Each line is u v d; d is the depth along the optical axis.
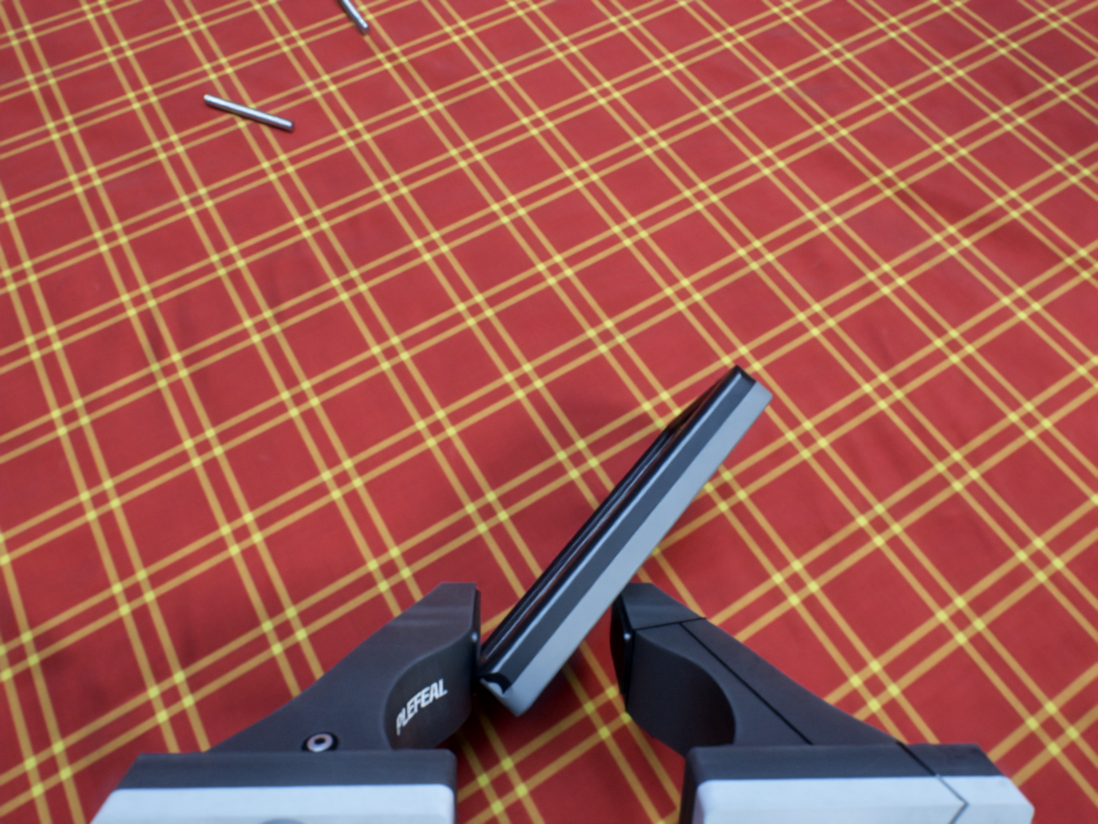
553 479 0.201
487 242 0.239
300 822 0.080
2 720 0.174
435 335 0.222
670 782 0.168
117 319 0.225
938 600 0.187
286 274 0.233
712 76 0.274
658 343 0.221
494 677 0.131
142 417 0.210
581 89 0.271
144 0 0.294
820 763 0.090
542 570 0.190
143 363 0.218
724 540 0.194
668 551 0.192
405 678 0.123
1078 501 0.199
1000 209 0.245
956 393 0.214
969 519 0.196
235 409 0.211
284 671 0.179
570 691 0.177
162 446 0.206
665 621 0.142
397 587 0.188
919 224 0.242
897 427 0.209
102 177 0.251
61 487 0.200
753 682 0.122
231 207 0.245
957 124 0.263
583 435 0.207
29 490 0.200
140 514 0.197
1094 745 0.171
